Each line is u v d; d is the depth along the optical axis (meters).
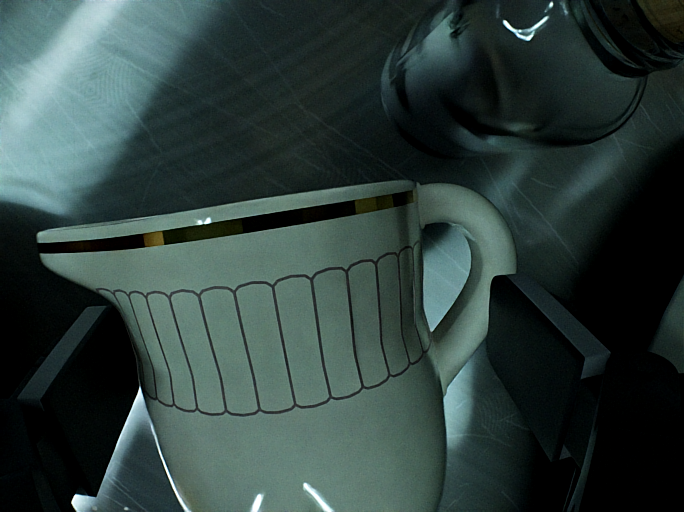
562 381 0.070
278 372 0.073
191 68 0.122
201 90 0.124
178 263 0.069
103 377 0.080
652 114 0.150
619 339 0.160
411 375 0.085
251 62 0.125
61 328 0.126
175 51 0.121
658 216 0.156
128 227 0.072
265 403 0.072
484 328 0.104
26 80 0.112
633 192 0.152
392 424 0.080
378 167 0.136
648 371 0.056
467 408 0.152
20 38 0.109
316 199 0.070
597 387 0.064
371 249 0.077
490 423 0.155
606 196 0.150
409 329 0.087
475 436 0.154
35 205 0.119
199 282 0.069
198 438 0.075
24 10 0.107
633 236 0.155
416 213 0.090
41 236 0.083
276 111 0.128
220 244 0.068
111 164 0.122
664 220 0.157
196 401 0.074
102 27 0.115
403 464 0.081
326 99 0.130
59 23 0.111
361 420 0.076
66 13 0.111
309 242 0.071
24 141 0.115
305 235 0.070
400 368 0.083
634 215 0.154
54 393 0.060
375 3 0.128
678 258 0.161
